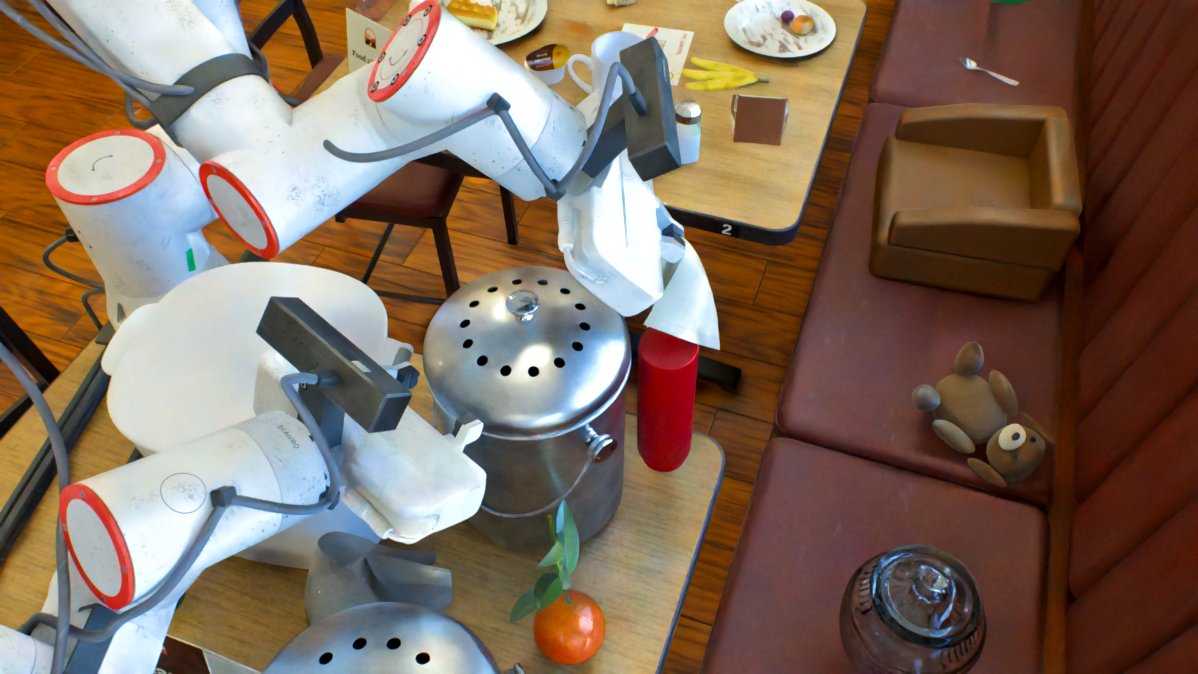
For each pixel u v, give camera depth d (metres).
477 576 0.935
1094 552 1.164
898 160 1.626
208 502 0.575
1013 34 2.036
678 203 1.282
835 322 1.512
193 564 0.576
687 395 0.875
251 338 0.835
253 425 0.629
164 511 0.556
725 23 1.533
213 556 0.587
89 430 1.049
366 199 1.696
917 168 1.612
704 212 1.270
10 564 0.946
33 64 2.775
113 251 0.987
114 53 0.664
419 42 0.618
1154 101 1.485
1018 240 1.435
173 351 0.829
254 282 0.884
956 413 1.327
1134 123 1.545
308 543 0.889
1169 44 1.509
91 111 2.629
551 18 1.574
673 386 0.854
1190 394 1.056
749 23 1.559
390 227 2.028
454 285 1.837
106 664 0.589
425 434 0.702
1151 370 1.172
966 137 1.626
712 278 2.209
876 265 1.547
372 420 0.601
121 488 0.552
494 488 0.857
